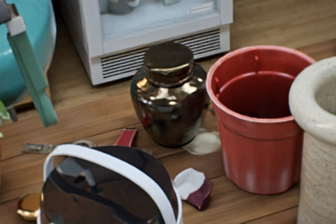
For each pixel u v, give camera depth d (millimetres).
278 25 2739
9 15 553
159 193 894
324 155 934
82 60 2580
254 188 1139
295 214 1115
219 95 1136
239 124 1054
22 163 1227
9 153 1246
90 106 1321
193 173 1147
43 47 1345
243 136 1070
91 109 1315
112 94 2507
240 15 2797
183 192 1144
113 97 1335
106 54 2441
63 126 1287
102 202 920
